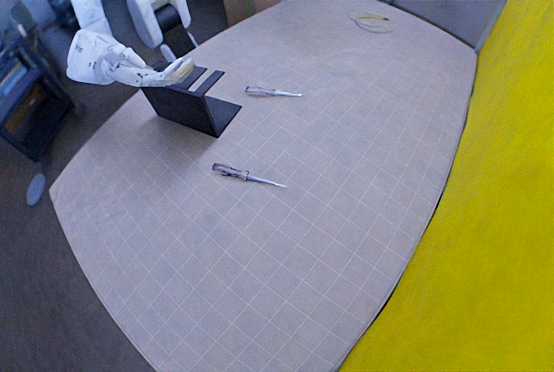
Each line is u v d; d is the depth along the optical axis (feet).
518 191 0.530
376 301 1.121
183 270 1.204
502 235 0.524
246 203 1.362
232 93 1.732
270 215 1.330
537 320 0.234
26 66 3.418
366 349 0.887
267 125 1.588
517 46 0.889
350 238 1.268
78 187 1.433
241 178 1.427
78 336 2.894
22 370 2.088
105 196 1.396
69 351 2.709
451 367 0.379
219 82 1.796
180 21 2.416
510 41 1.021
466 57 2.094
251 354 1.022
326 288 1.162
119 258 1.220
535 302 0.269
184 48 2.666
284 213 1.334
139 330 1.045
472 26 5.585
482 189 0.827
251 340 1.054
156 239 1.275
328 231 1.287
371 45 2.029
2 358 1.981
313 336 1.060
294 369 0.986
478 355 0.330
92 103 5.462
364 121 1.597
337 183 1.403
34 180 4.278
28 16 16.189
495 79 1.214
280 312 1.116
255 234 1.287
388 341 0.783
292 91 1.723
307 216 1.324
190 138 1.564
